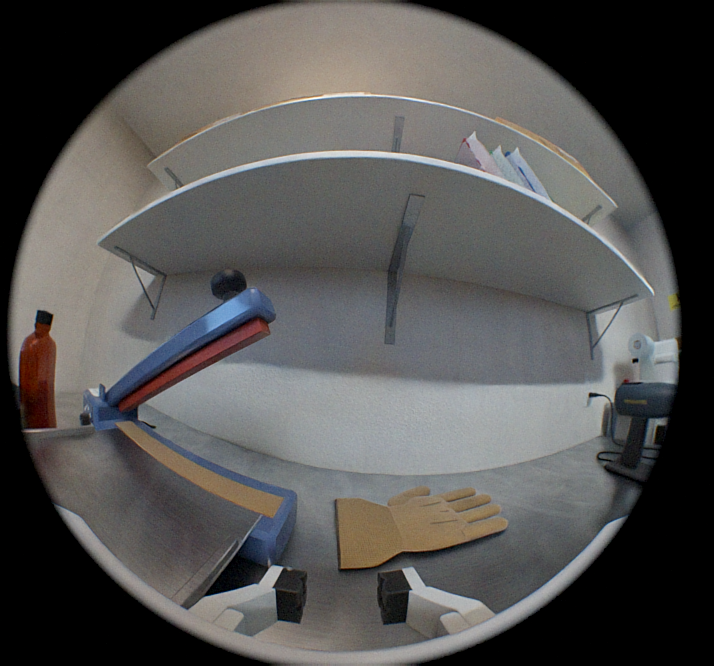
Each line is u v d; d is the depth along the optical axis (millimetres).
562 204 285
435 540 120
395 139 312
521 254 237
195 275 449
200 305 426
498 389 329
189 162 336
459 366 348
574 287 253
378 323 379
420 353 361
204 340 151
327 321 388
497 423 314
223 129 265
